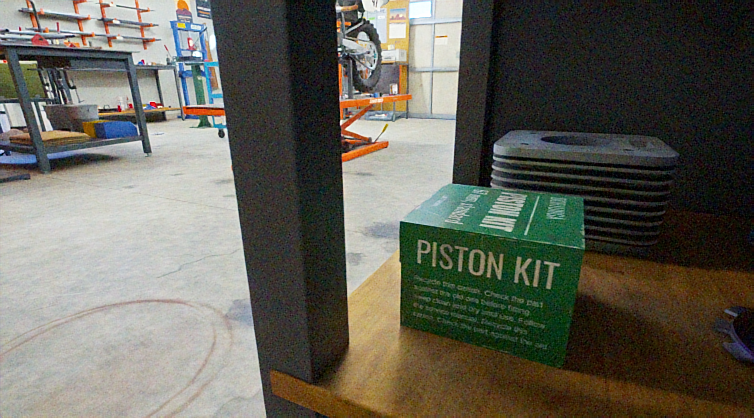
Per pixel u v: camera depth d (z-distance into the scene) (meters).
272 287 0.202
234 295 1.252
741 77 0.421
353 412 0.201
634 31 0.449
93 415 0.806
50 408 0.824
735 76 0.423
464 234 0.221
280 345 0.213
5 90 3.598
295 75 0.161
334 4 0.179
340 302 0.225
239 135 0.180
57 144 2.974
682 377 0.214
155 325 1.102
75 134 3.104
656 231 0.342
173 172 2.943
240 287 1.300
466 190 0.300
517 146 0.372
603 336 0.248
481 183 0.562
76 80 5.699
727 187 0.456
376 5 3.542
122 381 0.897
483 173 0.565
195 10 7.258
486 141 0.551
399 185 2.535
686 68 0.439
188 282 1.335
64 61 2.992
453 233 0.224
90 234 1.761
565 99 0.500
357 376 0.216
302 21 0.161
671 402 0.198
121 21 5.901
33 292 1.279
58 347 1.013
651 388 0.207
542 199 0.277
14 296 1.256
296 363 0.212
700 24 0.423
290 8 0.153
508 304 0.223
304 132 0.172
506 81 0.523
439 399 0.200
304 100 0.169
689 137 0.457
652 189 0.336
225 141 4.423
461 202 0.271
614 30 0.457
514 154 0.366
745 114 0.429
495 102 0.538
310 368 0.208
